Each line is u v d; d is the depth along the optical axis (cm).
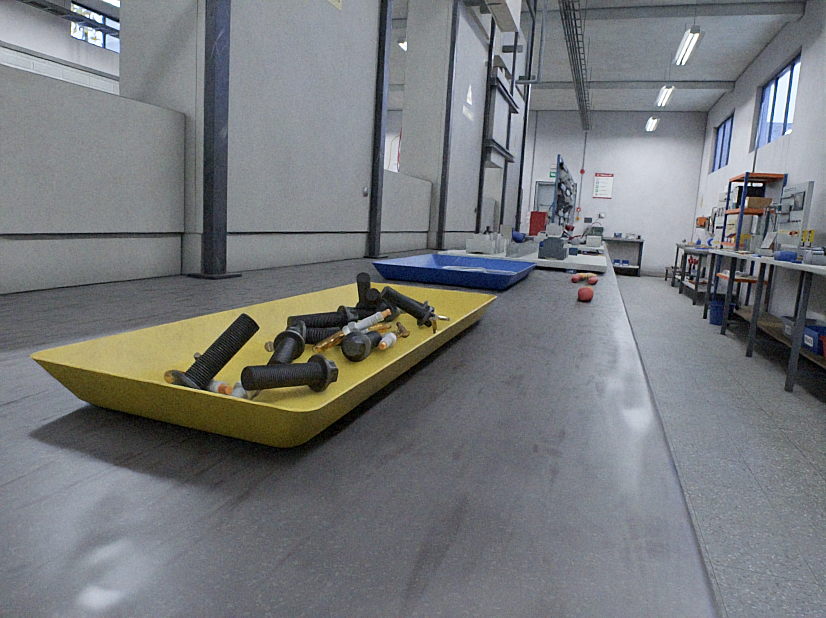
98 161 80.9
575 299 100.9
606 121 1260.4
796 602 145.0
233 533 21.6
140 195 89.2
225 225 101.2
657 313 678.8
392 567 20.1
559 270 168.2
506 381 45.2
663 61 868.4
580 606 18.5
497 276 104.9
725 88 950.1
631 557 21.5
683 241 1017.8
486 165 335.5
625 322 78.6
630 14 667.1
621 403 41.2
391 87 1147.6
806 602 145.1
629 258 1283.3
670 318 644.3
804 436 274.0
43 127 72.0
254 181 111.8
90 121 78.8
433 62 232.1
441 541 22.0
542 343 60.9
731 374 393.7
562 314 82.3
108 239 84.9
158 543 20.5
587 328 71.9
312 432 29.1
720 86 952.2
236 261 110.1
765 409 315.5
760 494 208.1
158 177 92.4
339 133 144.5
